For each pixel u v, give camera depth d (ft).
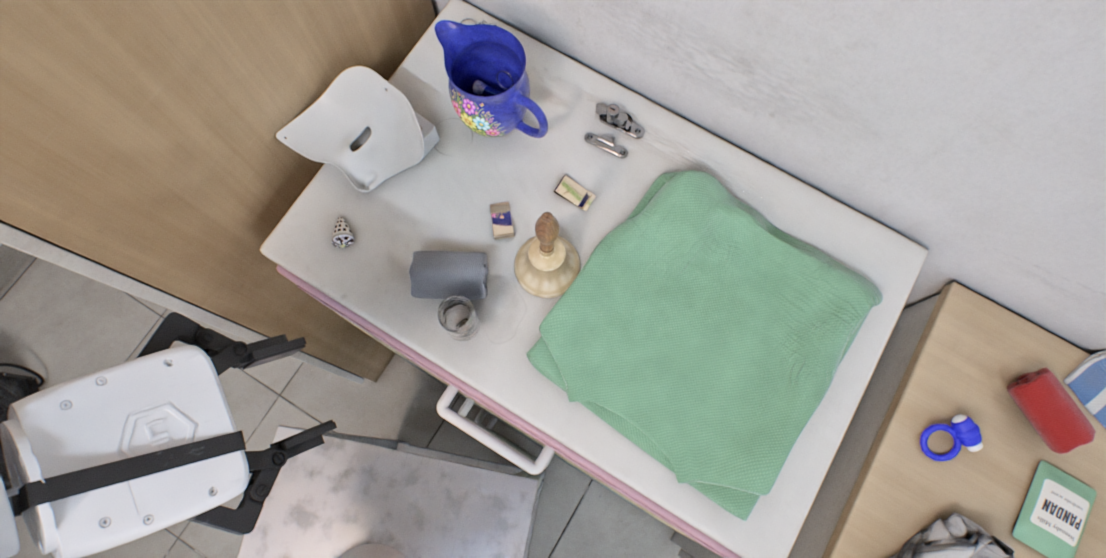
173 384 1.251
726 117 2.664
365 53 2.815
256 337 3.252
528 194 2.647
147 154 2.043
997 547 2.233
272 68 2.347
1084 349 2.686
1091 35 1.572
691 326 2.434
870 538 2.415
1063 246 2.239
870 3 1.832
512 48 2.453
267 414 5.289
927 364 2.596
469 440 5.242
